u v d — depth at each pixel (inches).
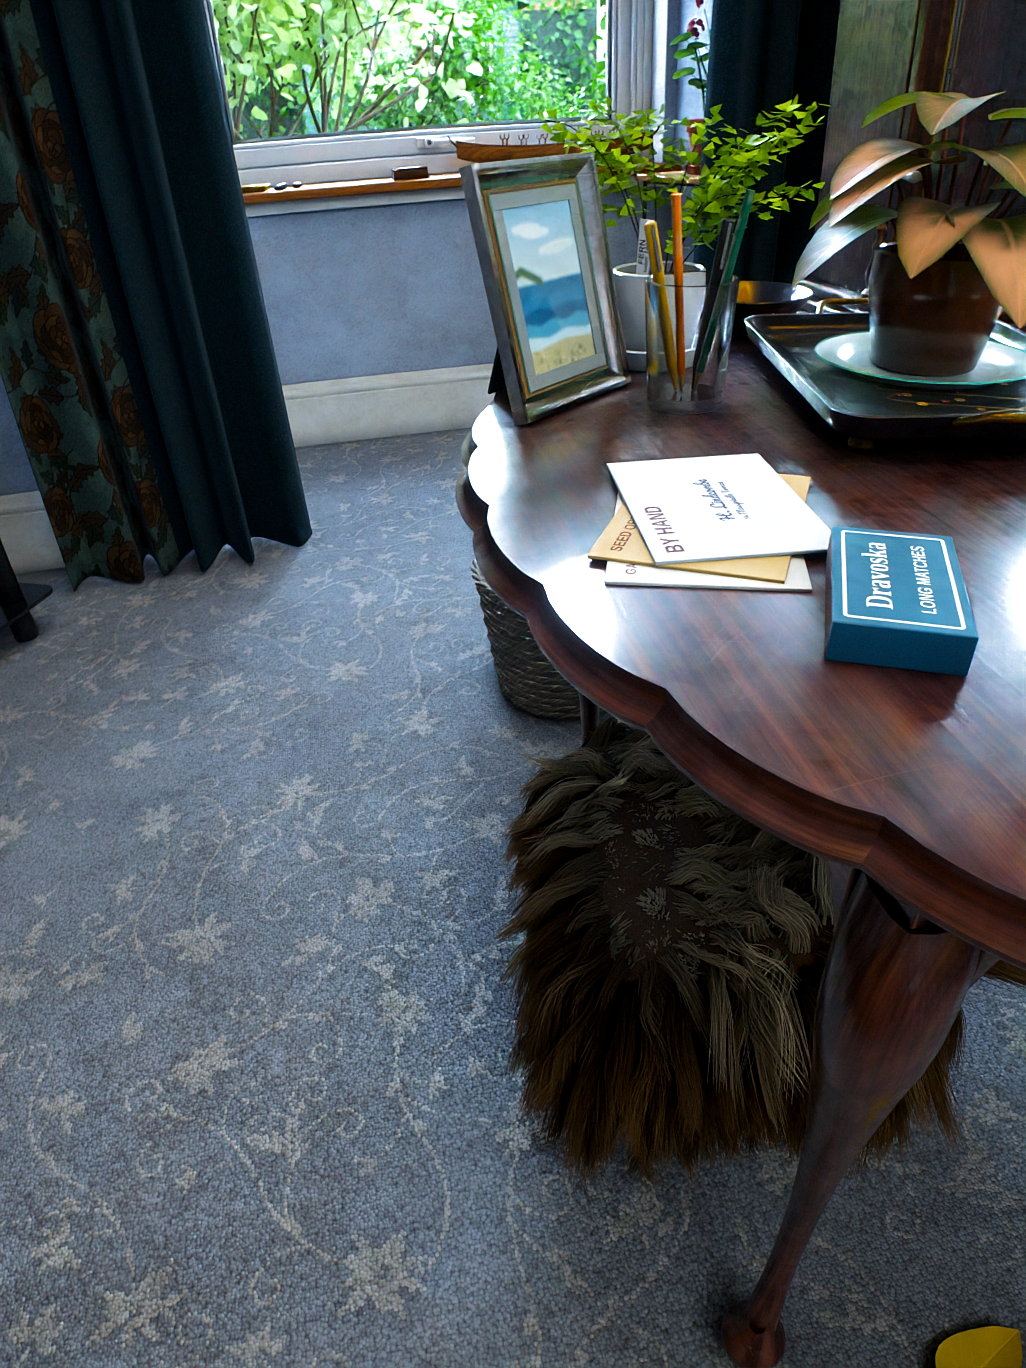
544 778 35.88
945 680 15.18
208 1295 28.80
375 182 87.78
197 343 65.25
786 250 72.70
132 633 67.94
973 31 56.10
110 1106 34.86
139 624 69.11
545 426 28.05
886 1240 29.18
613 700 16.15
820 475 23.47
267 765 53.24
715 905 28.13
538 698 54.80
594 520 21.62
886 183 23.99
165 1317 28.23
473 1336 27.51
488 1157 32.57
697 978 26.48
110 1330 27.89
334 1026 37.72
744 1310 26.47
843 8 54.03
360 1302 28.50
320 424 103.00
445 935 41.67
